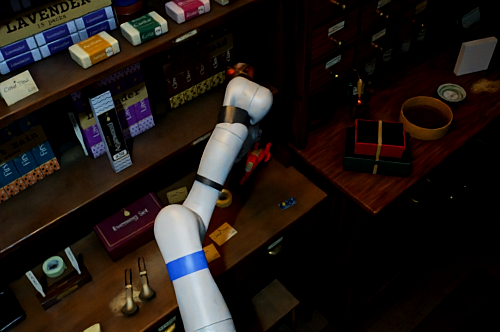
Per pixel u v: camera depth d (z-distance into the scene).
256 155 1.580
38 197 1.190
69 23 1.028
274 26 1.296
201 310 0.919
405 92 1.798
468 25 2.010
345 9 1.311
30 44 1.001
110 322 1.289
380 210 1.457
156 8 1.156
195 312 0.920
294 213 1.502
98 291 1.350
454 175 1.857
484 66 1.855
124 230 1.404
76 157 1.275
